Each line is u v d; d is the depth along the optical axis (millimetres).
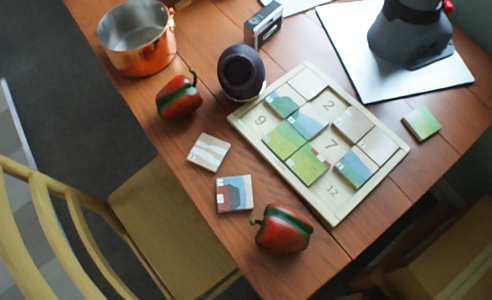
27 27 1899
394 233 1295
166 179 939
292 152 615
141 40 771
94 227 1331
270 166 621
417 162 618
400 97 683
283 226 498
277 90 677
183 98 616
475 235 818
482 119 659
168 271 827
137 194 920
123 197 917
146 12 746
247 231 569
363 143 620
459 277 772
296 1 810
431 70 707
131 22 761
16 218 1348
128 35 780
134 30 783
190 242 860
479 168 1072
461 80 695
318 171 597
